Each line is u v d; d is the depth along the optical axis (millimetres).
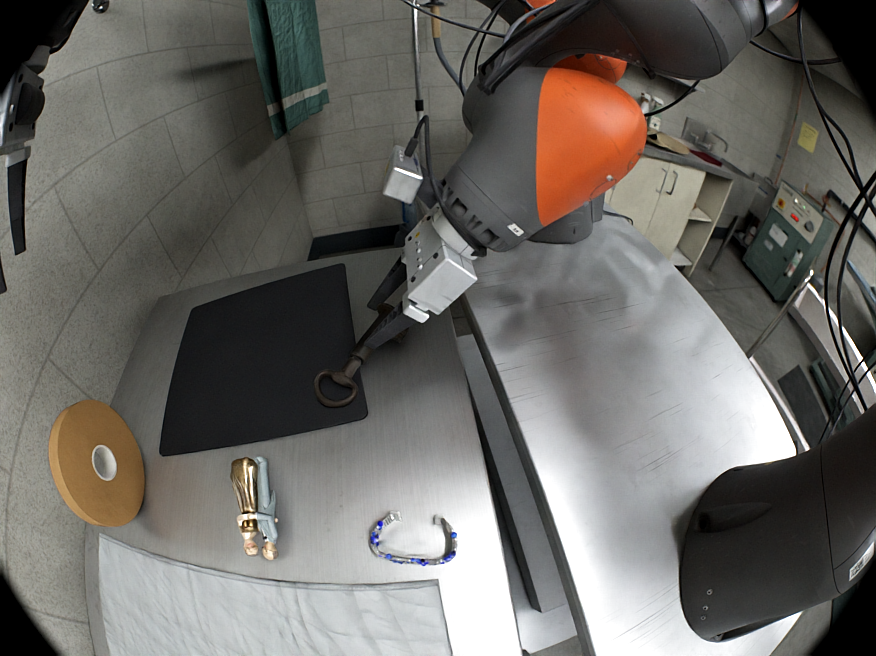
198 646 134
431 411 336
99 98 204
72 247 253
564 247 534
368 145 1489
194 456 292
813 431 857
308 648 165
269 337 408
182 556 207
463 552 239
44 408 179
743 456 253
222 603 180
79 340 280
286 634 172
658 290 459
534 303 442
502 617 194
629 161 197
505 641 177
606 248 536
